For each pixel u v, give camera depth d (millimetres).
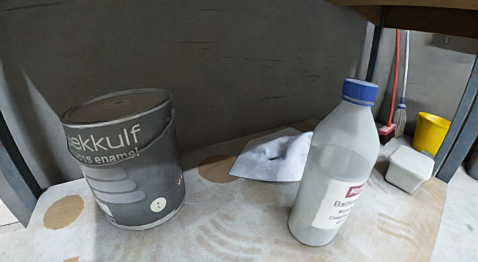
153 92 299
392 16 636
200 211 302
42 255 178
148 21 340
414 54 984
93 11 272
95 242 222
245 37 476
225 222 284
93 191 225
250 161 424
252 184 369
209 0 383
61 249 196
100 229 244
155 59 385
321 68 697
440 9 452
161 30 363
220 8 405
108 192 213
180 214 293
